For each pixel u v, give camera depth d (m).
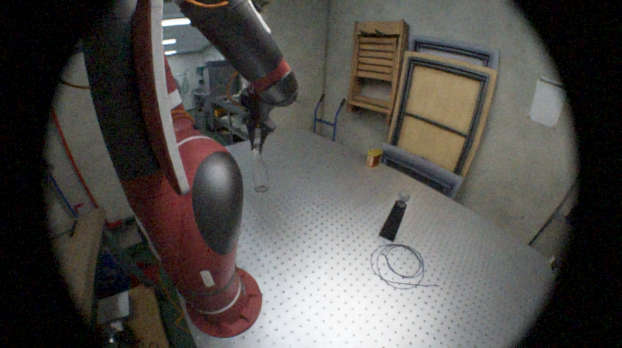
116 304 0.582
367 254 0.535
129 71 0.101
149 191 0.158
